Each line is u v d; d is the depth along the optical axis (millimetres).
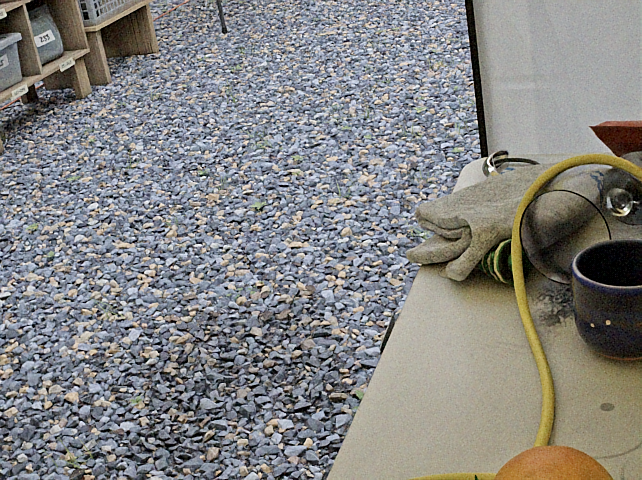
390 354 694
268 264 2564
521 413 605
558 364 647
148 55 5094
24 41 4056
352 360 2061
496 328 703
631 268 666
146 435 1921
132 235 2890
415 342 703
